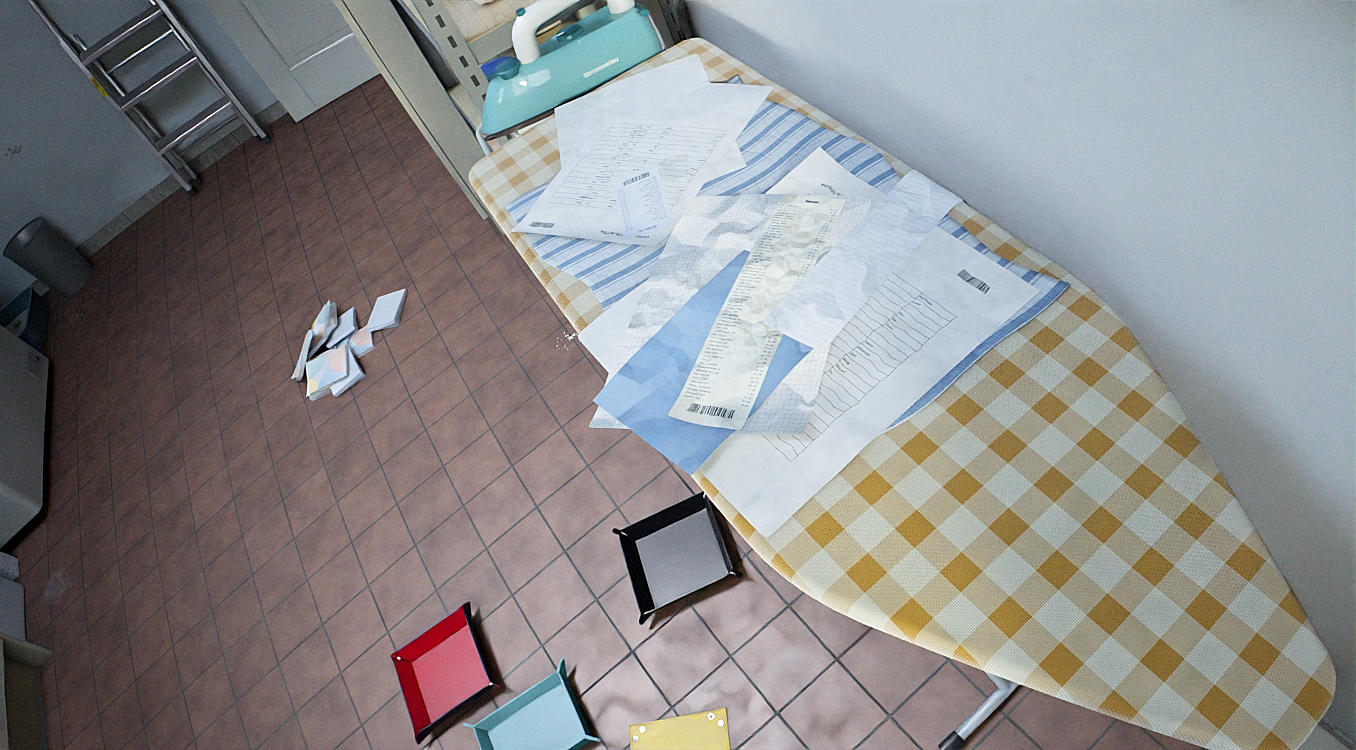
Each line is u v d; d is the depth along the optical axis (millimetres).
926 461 597
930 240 726
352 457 1619
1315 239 606
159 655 1310
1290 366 733
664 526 1511
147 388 1773
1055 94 722
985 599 535
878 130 1030
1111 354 650
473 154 1819
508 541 1496
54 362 1864
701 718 1299
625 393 637
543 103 902
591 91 933
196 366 1812
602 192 787
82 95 1899
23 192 1868
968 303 681
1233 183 633
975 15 724
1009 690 1308
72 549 1456
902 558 553
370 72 2642
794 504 576
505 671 1339
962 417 619
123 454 1634
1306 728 478
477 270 1958
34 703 1189
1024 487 583
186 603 1388
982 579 543
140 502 1544
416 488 1569
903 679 1343
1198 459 592
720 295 691
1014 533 562
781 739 1283
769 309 679
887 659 1364
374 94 2592
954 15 746
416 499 1553
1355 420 710
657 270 715
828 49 977
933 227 734
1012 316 672
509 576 1452
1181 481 582
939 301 682
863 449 604
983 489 583
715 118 852
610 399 635
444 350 1798
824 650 1374
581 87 920
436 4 901
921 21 792
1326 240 597
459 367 1764
